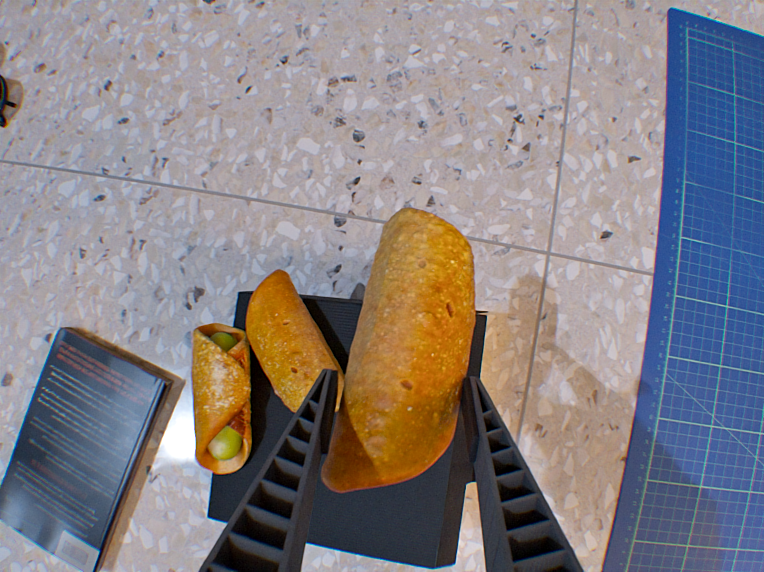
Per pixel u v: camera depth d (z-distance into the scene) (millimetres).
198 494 448
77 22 524
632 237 467
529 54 496
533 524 128
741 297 452
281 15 512
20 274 484
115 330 472
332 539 344
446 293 191
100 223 488
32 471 436
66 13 527
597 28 499
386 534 336
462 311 194
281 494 138
